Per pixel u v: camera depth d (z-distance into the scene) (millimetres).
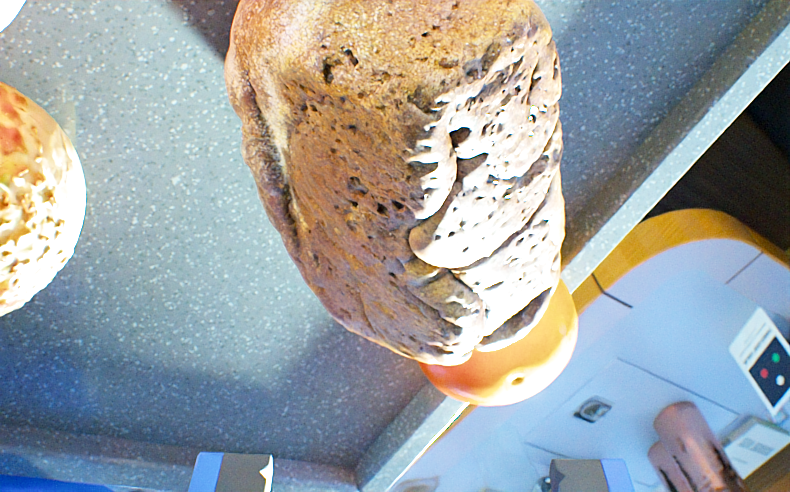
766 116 1580
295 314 511
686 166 498
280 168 388
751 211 2047
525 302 410
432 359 411
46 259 379
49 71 388
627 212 508
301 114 347
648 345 1556
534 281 402
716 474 1590
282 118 360
